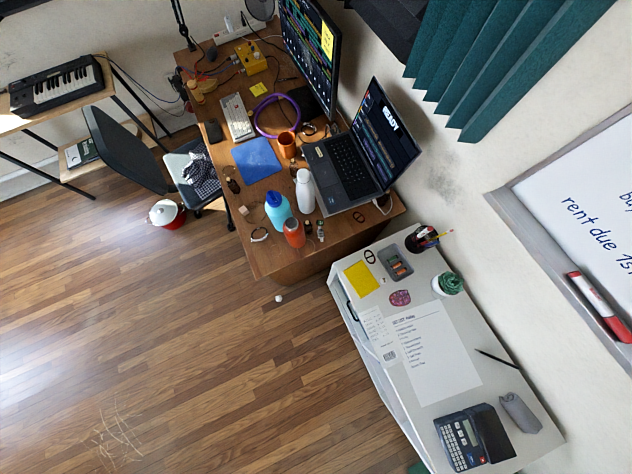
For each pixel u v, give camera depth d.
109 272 1.714
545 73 0.378
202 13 1.486
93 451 1.361
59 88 1.251
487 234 0.627
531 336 0.631
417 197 0.856
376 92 0.709
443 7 0.468
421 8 0.499
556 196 0.429
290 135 0.989
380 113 0.715
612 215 0.367
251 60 1.190
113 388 1.462
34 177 1.938
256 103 1.162
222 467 1.295
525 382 0.695
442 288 0.748
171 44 1.557
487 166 0.545
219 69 1.260
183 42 1.576
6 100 1.335
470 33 0.437
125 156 0.989
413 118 0.706
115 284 1.681
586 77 0.340
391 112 0.671
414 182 0.835
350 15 0.782
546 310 0.557
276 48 1.282
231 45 1.316
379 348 0.748
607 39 0.308
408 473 1.232
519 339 0.676
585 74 0.340
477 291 0.761
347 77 0.965
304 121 1.091
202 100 1.164
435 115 0.624
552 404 0.662
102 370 1.500
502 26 0.388
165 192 1.183
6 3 1.128
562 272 0.444
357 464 1.258
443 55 0.515
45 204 1.950
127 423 1.395
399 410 1.002
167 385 1.446
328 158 0.865
